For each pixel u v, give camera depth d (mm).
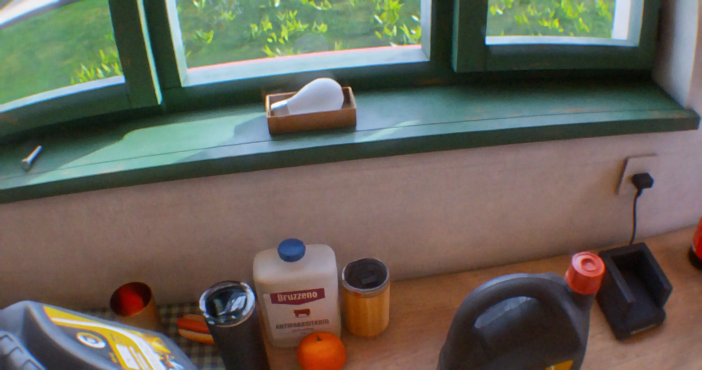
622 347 760
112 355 400
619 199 893
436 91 833
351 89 844
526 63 806
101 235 801
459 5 736
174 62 775
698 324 757
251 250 856
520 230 904
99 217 779
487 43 781
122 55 717
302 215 824
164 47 757
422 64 830
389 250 892
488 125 739
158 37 745
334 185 796
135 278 868
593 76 872
